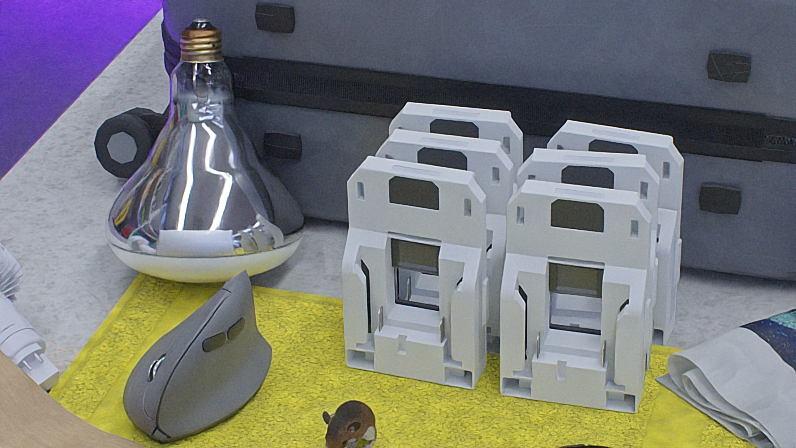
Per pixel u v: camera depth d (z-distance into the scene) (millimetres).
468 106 1273
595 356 1173
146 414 1139
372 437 1151
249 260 1254
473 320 1173
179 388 1140
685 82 1224
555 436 1160
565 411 1180
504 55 1250
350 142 1313
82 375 1222
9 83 2784
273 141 1325
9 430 1167
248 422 1179
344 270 1186
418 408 1186
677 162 1188
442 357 1194
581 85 1245
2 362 1187
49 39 2896
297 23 1280
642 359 1170
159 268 1253
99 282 1317
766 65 1203
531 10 1229
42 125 2680
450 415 1179
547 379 1179
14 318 1209
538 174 1171
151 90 1542
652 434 1159
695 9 1198
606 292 1149
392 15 1258
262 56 1300
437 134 1195
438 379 1203
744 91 1216
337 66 1285
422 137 1193
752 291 1290
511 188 1189
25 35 2909
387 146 1193
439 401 1191
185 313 1277
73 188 1420
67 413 1185
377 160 1171
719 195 1252
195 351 1141
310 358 1232
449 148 1182
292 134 1320
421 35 1259
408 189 1161
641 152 1193
